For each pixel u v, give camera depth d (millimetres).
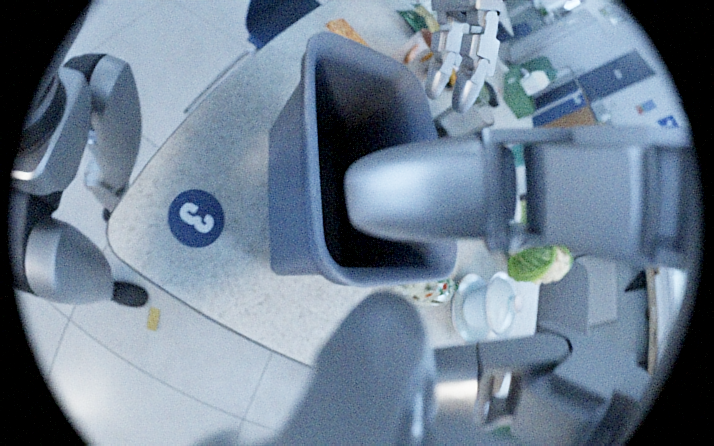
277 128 302
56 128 167
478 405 70
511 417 71
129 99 315
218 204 281
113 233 213
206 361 835
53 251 191
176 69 990
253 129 324
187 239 255
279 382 955
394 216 66
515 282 578
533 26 3984
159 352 753
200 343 842
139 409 646
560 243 50
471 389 69
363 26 507
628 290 1656
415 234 66
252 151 317
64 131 178
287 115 279
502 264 559
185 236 255
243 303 272
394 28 573
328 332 316
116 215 217
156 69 936
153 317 767
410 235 67
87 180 451
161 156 255
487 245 64
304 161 200
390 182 64
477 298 406
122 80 280
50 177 173
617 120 2430
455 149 59
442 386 71
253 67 342
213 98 302
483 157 57
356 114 333
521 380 68
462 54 233
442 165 60
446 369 74
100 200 558
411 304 58
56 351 526
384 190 65
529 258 487
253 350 938
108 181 467
